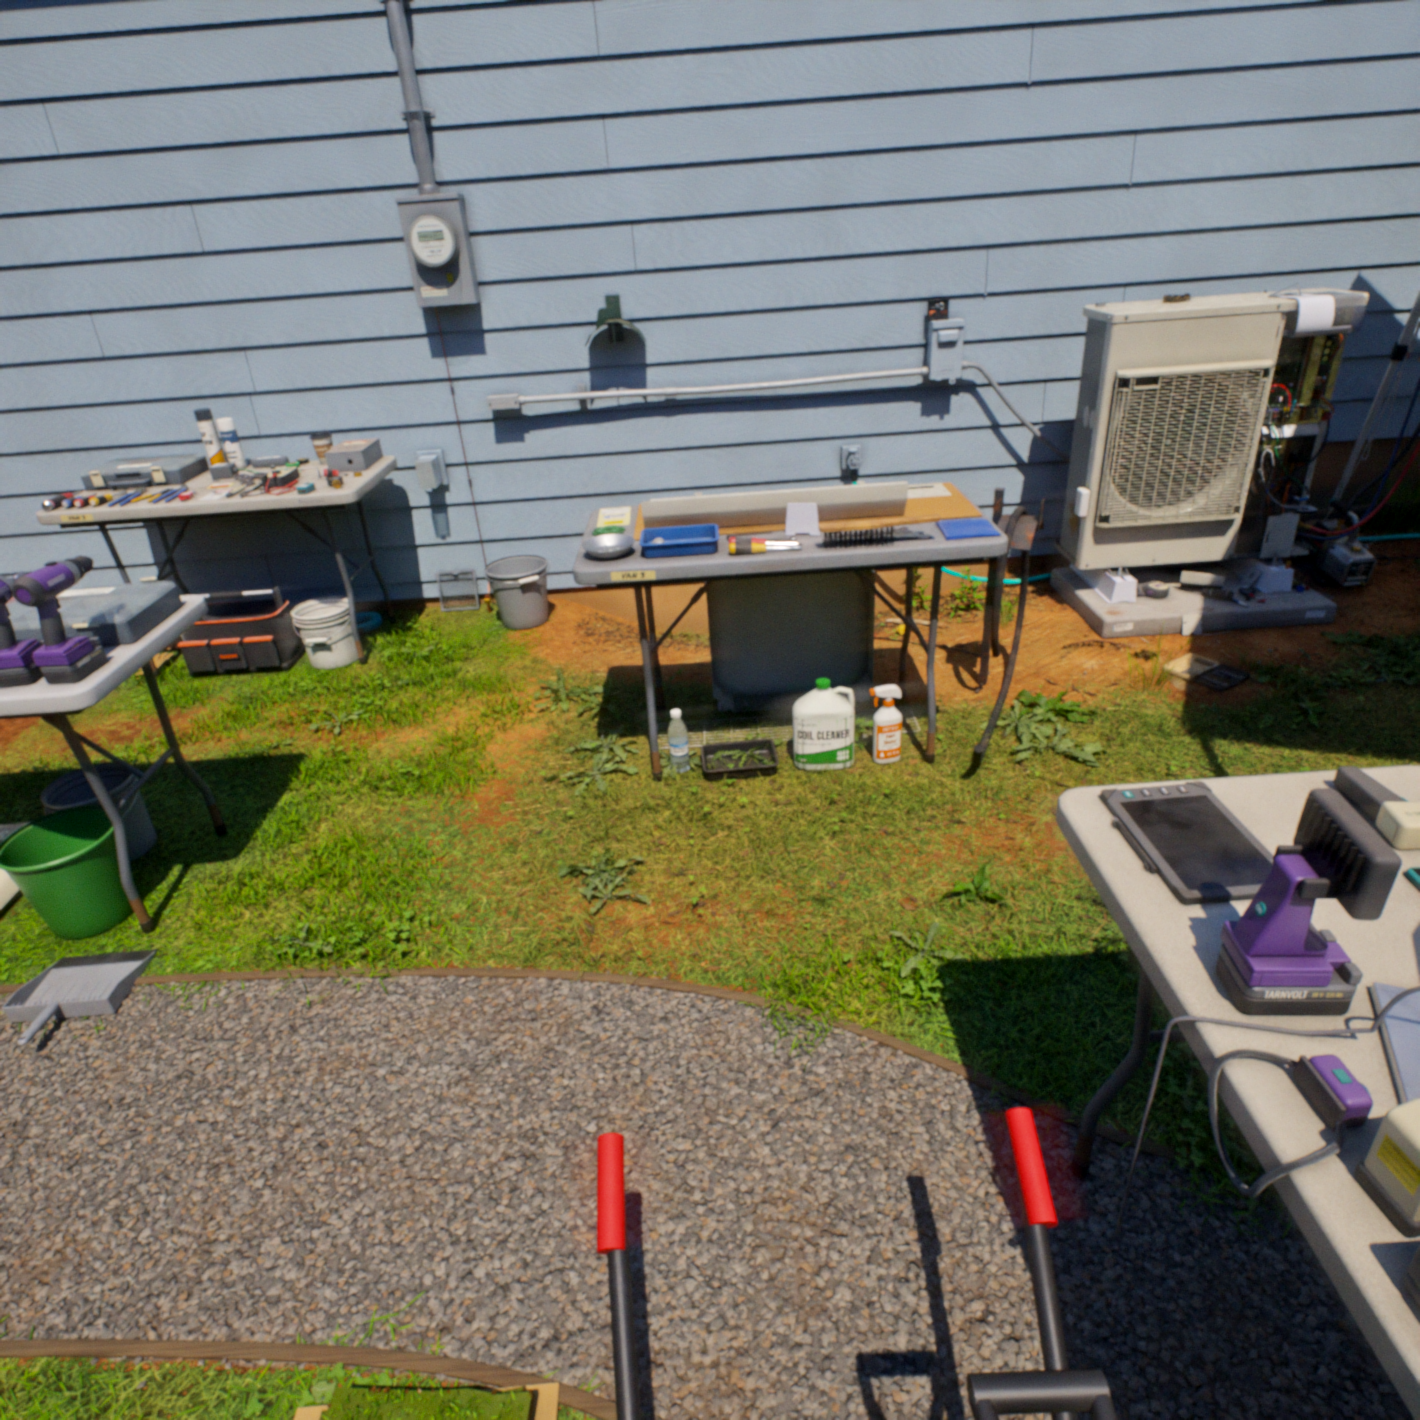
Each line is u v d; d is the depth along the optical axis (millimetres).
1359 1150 872
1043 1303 1022
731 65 3361
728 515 2659
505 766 3037
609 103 3404
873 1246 1564
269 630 3749
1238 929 1023
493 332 3783
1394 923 1130
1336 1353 1377
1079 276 3723
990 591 3143
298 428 3942
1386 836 1267
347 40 3299
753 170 3524
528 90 3382
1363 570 3705
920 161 3521
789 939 2233
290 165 3479
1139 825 1313
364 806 2880
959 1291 1493
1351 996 994
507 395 3847
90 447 3971
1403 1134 787
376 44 3305
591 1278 1550
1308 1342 1396
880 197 3570
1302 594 3651
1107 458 3511
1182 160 3536
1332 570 3770
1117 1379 1369
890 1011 2013
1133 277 3729
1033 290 3753
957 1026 1966
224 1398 1422
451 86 3373
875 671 3473
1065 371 3900
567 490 4098
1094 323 3435
